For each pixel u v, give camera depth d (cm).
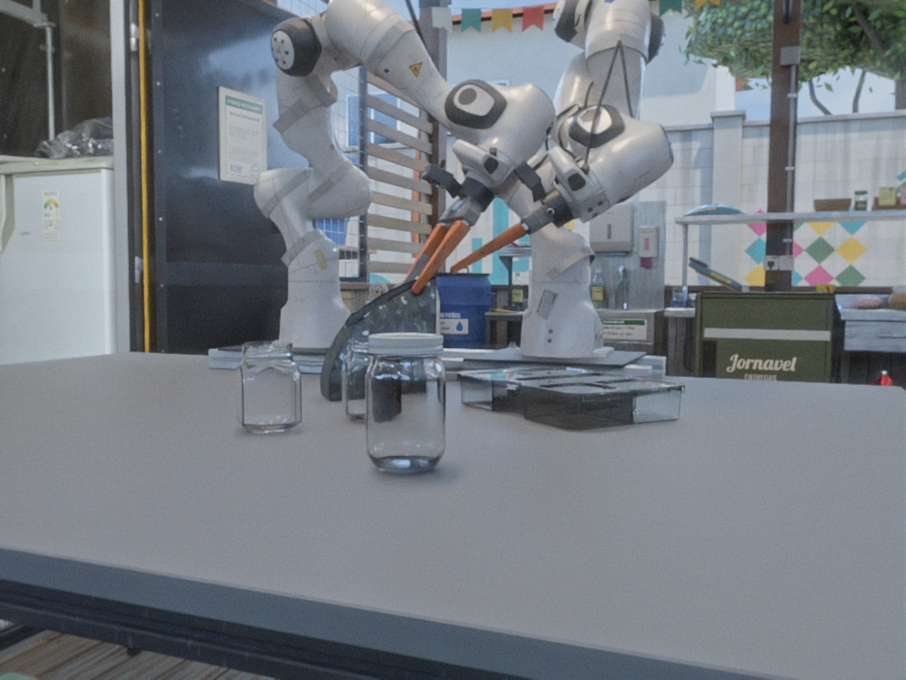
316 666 48.4
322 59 152.8
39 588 56.2
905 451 90.3
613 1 144.4
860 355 430.4
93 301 276.9
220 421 107.3
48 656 216.7
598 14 144.9
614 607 45.7
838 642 41.4
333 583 49.2
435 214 513.9
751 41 996.1
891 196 398.3
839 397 134.8
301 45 148.8
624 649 40.5
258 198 174.6
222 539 57.5
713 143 874.4
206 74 286.0
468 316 466.3
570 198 126.3
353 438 95.9
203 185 286.7
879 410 120.7
